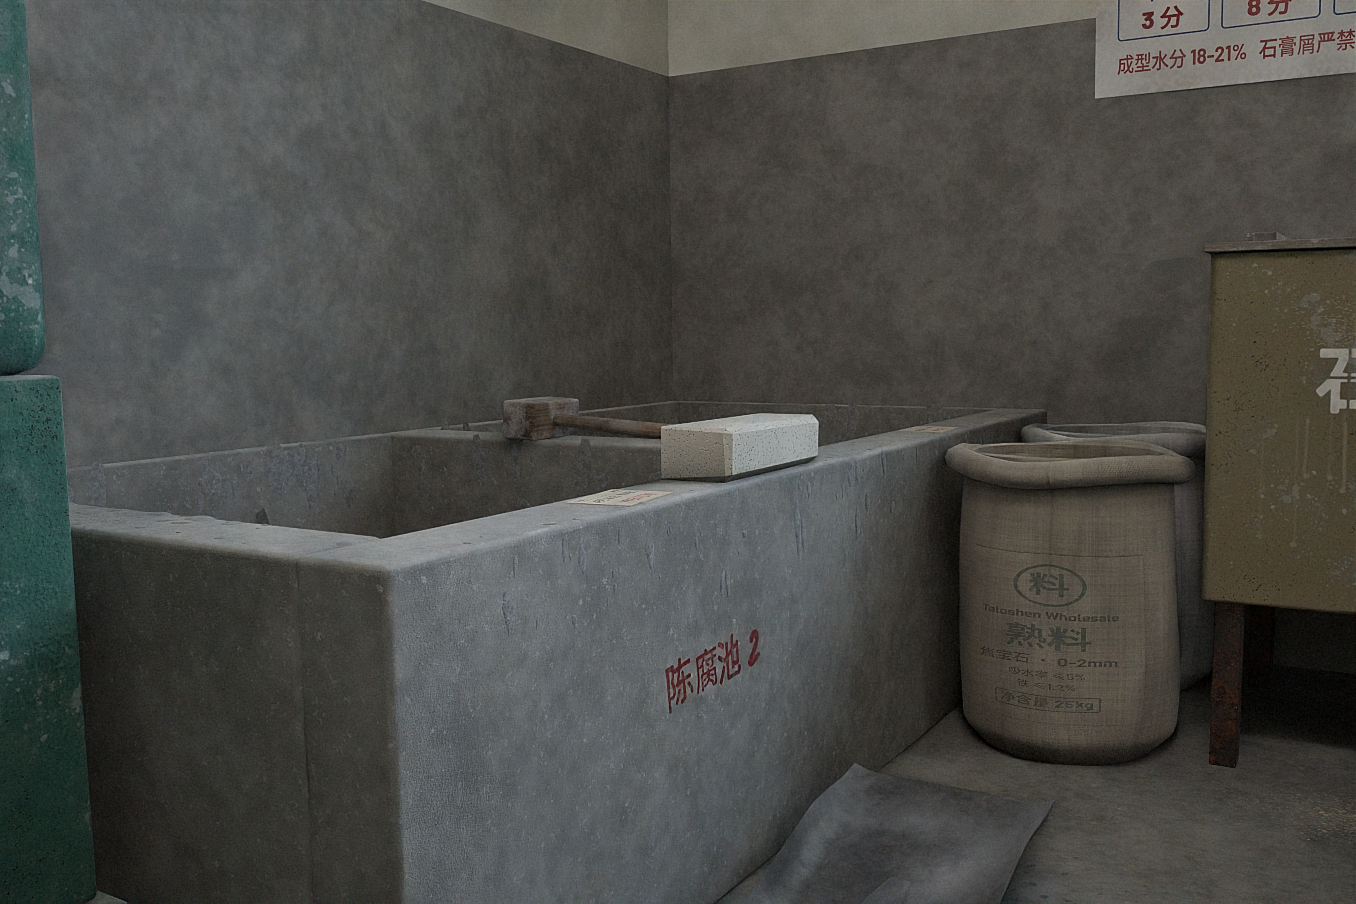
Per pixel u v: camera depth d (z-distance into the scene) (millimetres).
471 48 2213
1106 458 1652
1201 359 2244
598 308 2584
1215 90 2187
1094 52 2290
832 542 1552
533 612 1036
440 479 1996
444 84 2158
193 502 1719
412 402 2124
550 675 1060
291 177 1879
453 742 956
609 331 2622
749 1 2654
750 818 1392
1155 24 2227
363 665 908
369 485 2006
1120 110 2276
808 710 1512
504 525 1068
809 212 2628
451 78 2172
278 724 966
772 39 2634
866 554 1648
